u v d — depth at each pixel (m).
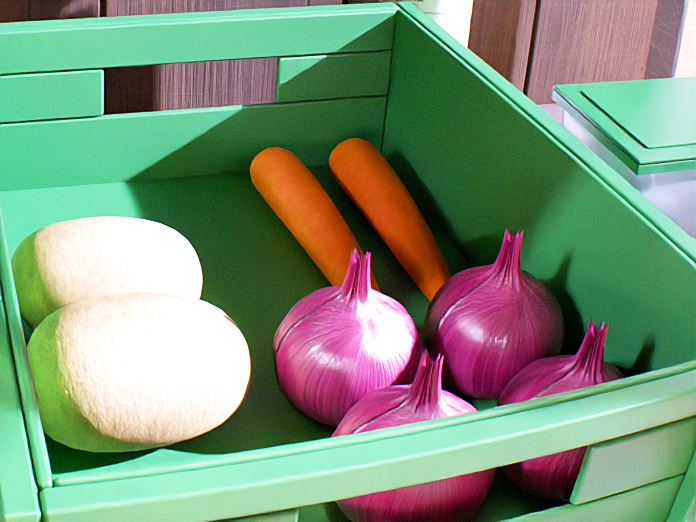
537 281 0.494
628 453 0.362
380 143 0.731
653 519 0.385
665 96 0.699
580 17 0.896
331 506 0.434
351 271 0.465
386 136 0.726
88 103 0.674
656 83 0.724
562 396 0.342
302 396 0.463
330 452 0.320
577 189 0.500
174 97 0.840
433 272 0.576
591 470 0.360
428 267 0.580
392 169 0.662
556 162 0.518
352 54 0.702
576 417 0.331
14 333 0.375
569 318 0.509
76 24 0.660
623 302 0.463
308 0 0.833
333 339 0.458
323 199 0.626
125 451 0.466
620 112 0.675
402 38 0.692
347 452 0.320
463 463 0.324
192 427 0.448
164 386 0.439
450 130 0.632
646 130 0.650
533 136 0.539
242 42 0.681
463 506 0.388
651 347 0.441
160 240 0.530
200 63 0.834
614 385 0.346
